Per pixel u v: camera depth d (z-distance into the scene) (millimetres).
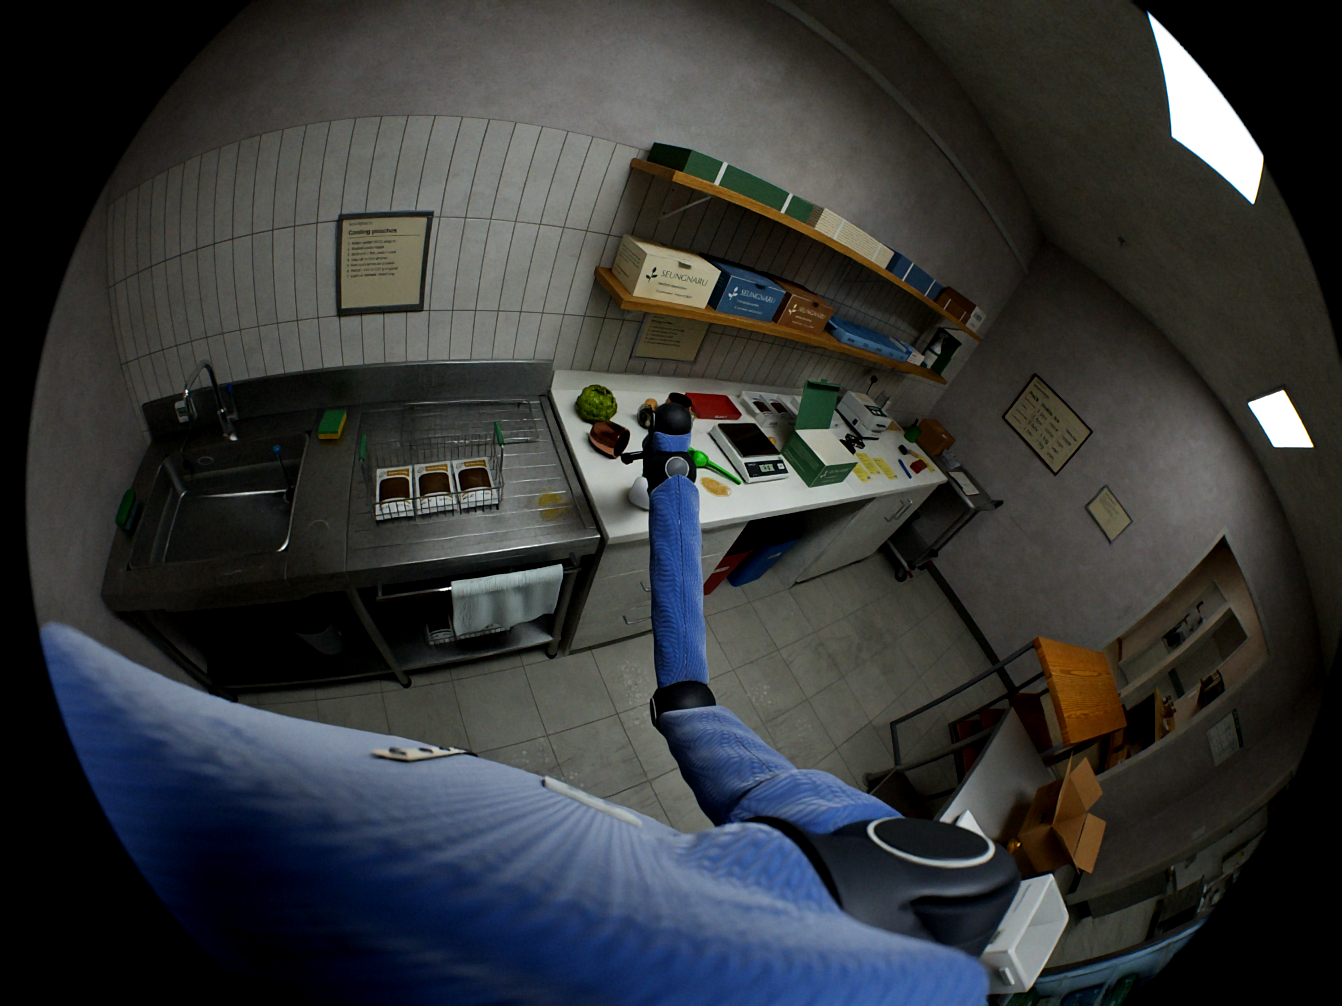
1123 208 690
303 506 694
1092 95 305
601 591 1239
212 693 671
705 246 1162
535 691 1439
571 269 1039
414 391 1047
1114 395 1639
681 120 796
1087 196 869
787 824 160
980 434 2561
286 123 293
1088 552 1901
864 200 1209
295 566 605
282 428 781
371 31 240
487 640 1322
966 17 370
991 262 1774
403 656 1138
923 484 1960
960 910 92
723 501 1243
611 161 831
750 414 1692
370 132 466
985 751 928
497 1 339
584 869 72
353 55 268
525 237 901
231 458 681
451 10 307
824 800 239
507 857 60
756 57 676
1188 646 2080
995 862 117
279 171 377
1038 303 1977
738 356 1611
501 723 1296
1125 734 2046
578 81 613
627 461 844
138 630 327
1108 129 381
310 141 379
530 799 143
